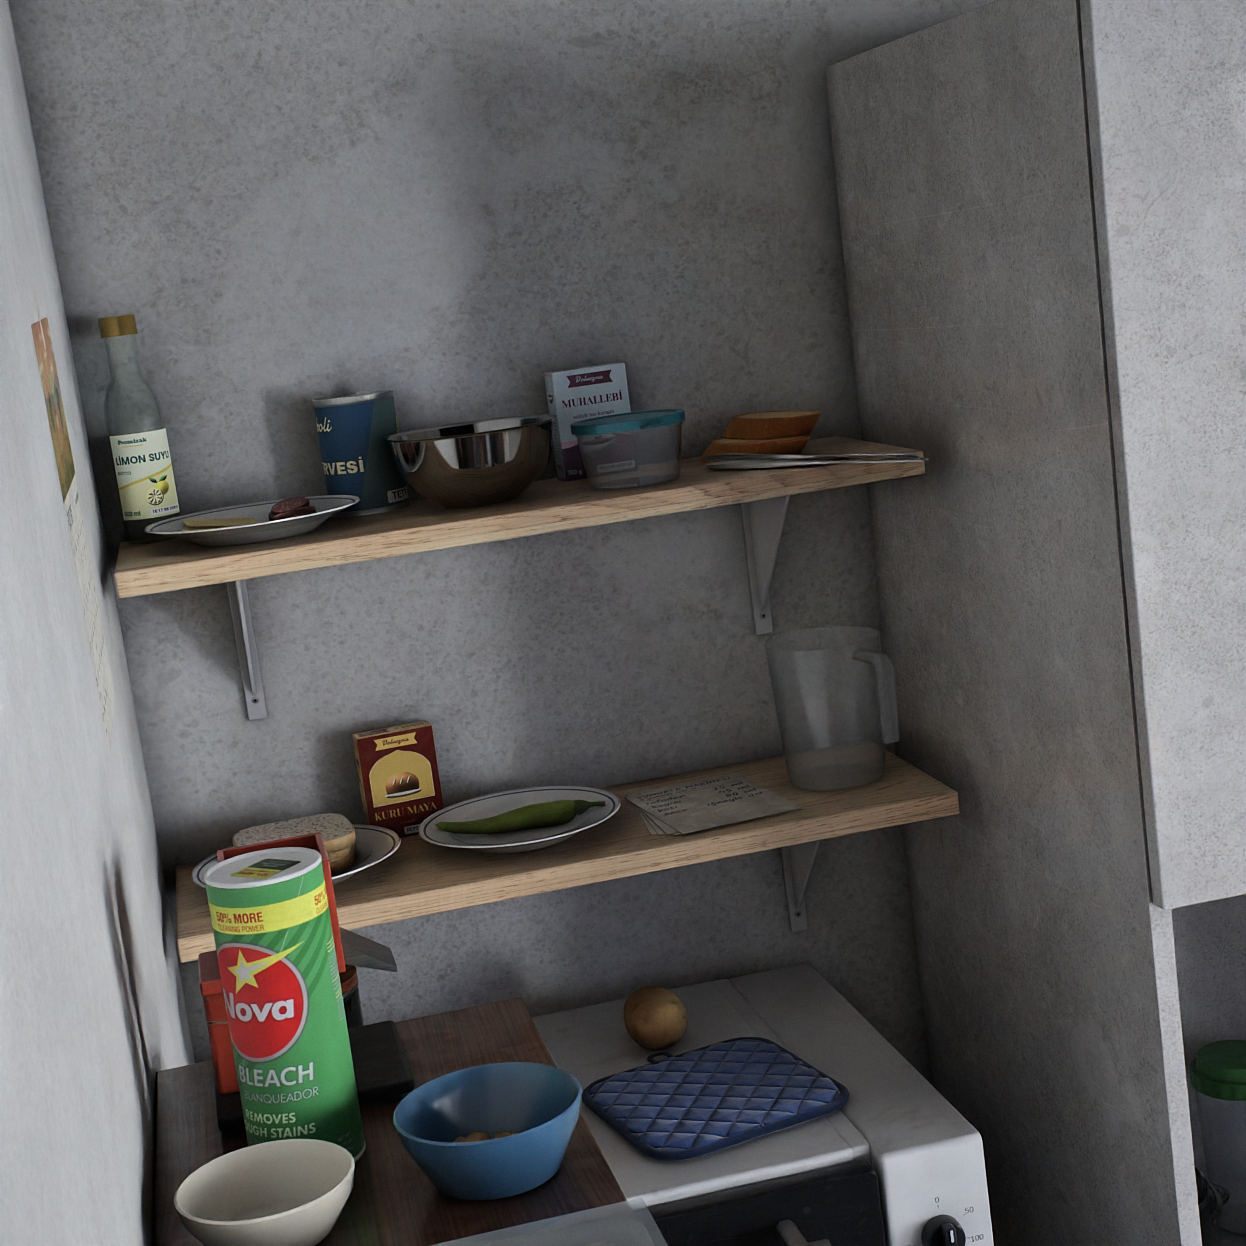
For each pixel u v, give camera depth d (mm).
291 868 1131
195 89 1844
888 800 1847
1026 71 1525
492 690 1985
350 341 1906
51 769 946
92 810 1160
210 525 1746
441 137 1899
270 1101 1129
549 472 1967
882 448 1851
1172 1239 1610
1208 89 1443
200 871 1836
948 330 1754
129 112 1834
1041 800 1720
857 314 1976
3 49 1577
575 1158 1121
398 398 1924
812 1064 1774
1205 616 1502
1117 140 1433
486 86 1901
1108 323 1461
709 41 1942
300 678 1941
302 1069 1126
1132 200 1442
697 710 2035
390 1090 1226
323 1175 1102
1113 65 1425
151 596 1899
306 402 1905
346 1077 1148
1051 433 1581
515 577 1974
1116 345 1456
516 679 1989
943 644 1889
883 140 1835
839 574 2048
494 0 1892
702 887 2063
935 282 1766
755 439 1880
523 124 1914
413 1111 1128
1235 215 1461
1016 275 1599
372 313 1907
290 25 1855
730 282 1980
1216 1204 2006
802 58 1964
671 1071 1768
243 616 1821
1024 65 1527
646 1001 1848
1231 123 1450
